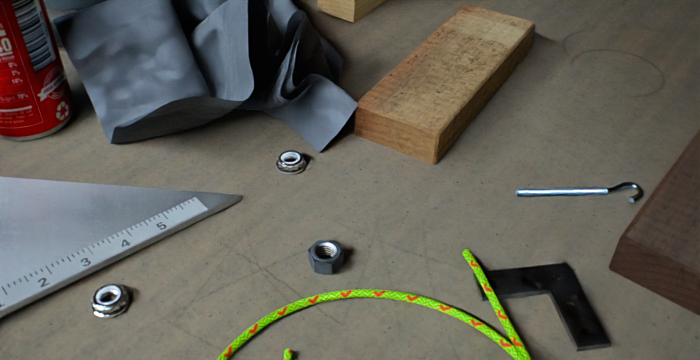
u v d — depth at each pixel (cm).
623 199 46.1
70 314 38.1
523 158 49.4
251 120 52.7
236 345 35.9
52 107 49.6
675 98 55.8
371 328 37.6
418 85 51.3
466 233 43.4
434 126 47.3
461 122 50.5
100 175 47.4
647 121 53.2
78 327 37.4
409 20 66.0
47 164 48.3
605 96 55.9
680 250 38.3
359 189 46.6
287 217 44.4
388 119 48.4
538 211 45.1
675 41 63.3
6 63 45.8
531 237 43.2
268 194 46.1
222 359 35.2
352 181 47.2
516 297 39.4
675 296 38.7
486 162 49.0
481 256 41.9
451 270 40.9
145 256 41.5
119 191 45.0
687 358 36.3
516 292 39.0
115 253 40.5
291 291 39.5
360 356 36.1
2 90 46.9
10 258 39.9
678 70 59.3
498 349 36.6
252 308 38.5
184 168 48.1
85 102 54.4
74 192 44.8
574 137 51.5
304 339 36.9
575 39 63.4
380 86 51.2
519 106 54.7
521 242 42.8
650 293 39.7
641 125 52.8
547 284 39.4
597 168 48.7
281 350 36.4
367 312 38.4
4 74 46.2
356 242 42.7
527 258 41.8
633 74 58.7
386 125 48.8
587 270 41.1
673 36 64.1
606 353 36.5
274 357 36.0
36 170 47.8
